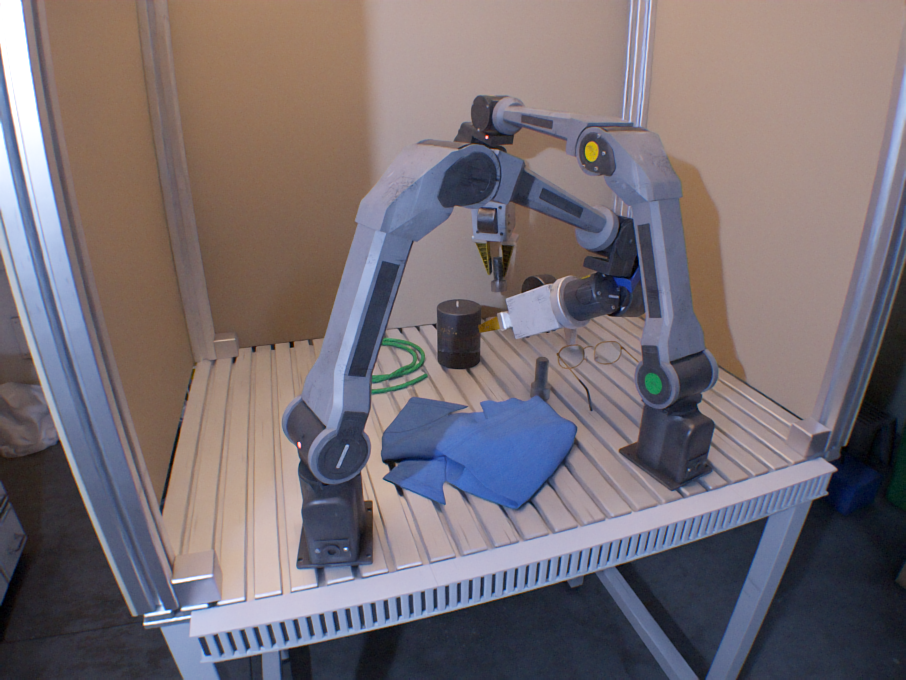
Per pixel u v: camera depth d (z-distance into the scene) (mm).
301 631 502
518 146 1028
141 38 744
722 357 934
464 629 1432
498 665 1330
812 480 666
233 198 914
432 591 530
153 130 800
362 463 529
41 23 308
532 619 1459
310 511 514
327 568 542
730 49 810
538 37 956
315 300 1029
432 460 705
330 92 894
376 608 518
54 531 1710
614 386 882
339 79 890
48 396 376
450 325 909
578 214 614
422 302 1096
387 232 479
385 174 513
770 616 1422
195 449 727
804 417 777
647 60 991
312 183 944
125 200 629
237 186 908
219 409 820
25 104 302
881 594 1449
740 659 910
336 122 916
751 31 764
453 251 1073
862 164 635
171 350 797
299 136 907
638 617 1208
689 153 943
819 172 699
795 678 1240
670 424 646
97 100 540
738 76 806
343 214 982
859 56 609
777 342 813
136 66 718
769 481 659
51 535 1692
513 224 989
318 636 510
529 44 957
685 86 923
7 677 1202
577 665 1324
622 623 1436
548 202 581
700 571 1591
